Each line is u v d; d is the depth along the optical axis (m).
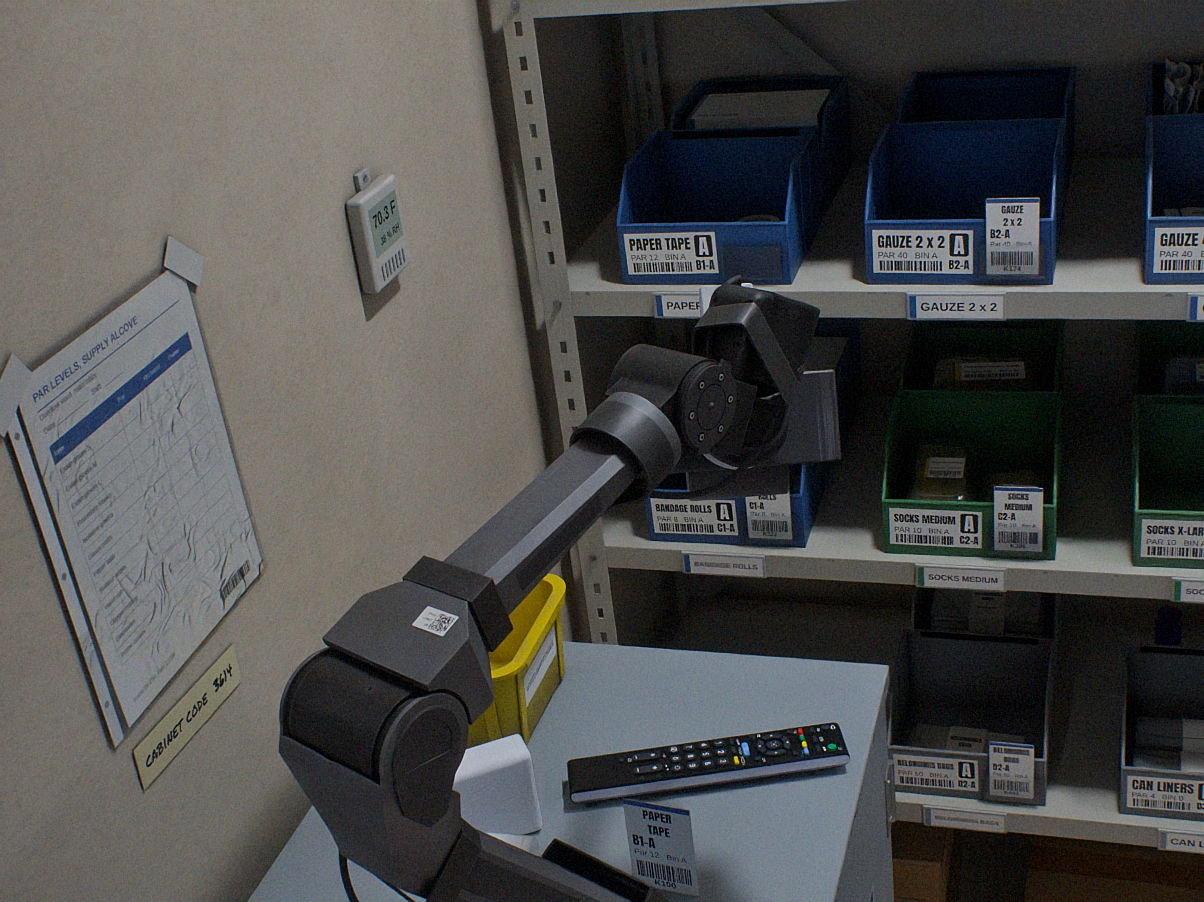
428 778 0.793
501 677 1.347
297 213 1.382
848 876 1.299
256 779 1.347
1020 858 2.538
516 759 1.277
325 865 1.309
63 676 1.094
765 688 1.455
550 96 1.976
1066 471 2.054
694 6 1.663
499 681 1.360
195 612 1.240
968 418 2.029
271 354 1.347
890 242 1.742
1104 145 2.085
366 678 0.800
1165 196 1.827
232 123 1.277
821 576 1.950
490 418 1.822
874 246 1.749
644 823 1.211
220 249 1.266
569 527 0.867
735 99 2.091
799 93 2.080
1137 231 1.821
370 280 1.492
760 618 2.499
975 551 1.893
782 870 1.241
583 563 2.042
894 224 1.731
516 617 1.505
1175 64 1.939
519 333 1.901
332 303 1.448
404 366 1.599
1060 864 2.279
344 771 0.789
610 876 1.021
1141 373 2.173
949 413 2.033
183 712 1.234
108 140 1.122
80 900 1.120
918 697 2.255
